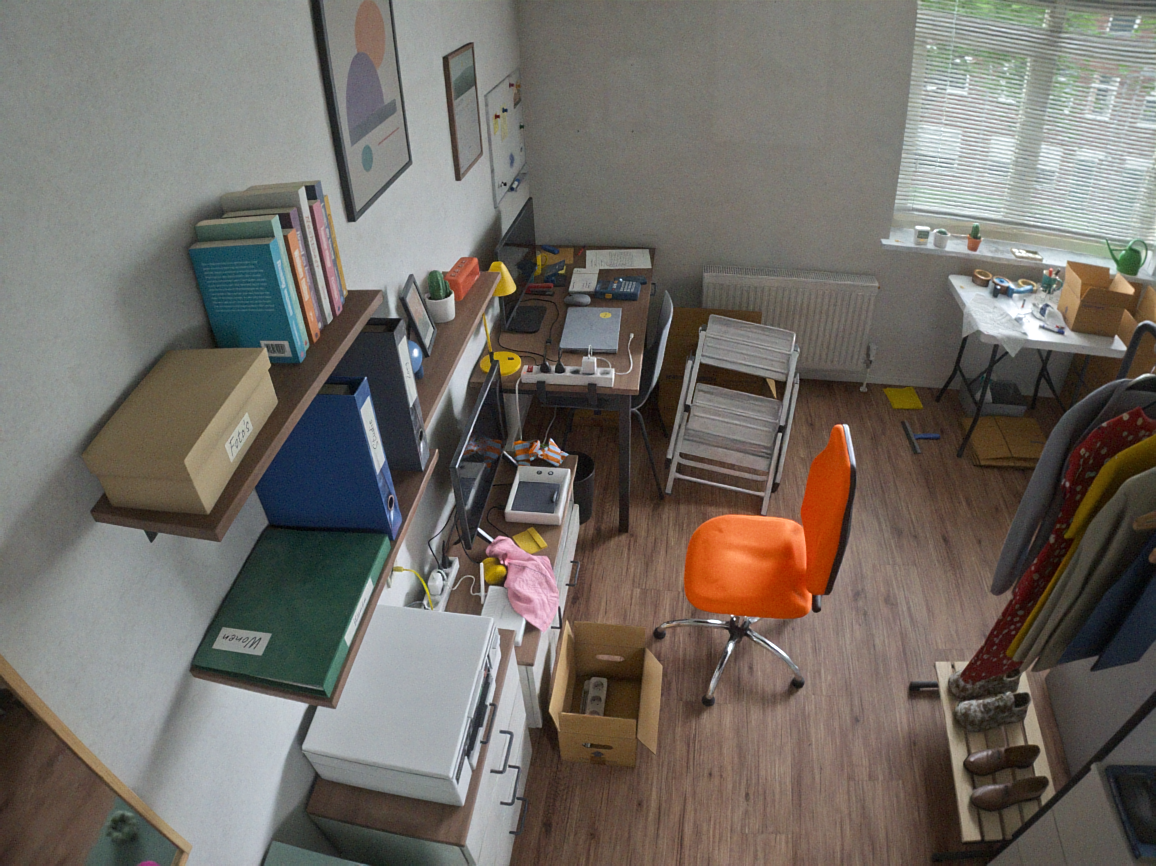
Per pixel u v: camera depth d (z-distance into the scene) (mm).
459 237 2402
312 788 1480
